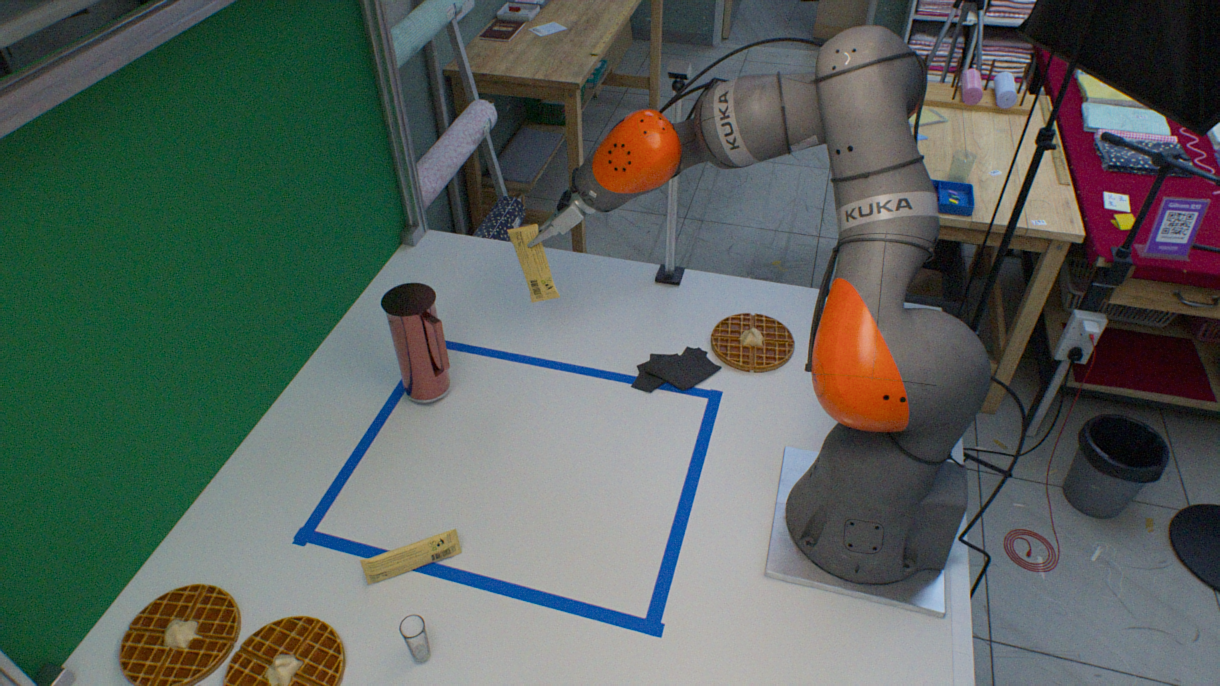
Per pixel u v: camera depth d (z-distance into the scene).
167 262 1.321
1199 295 2.273
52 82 1.029
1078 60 1.716
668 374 1.660
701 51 5.174
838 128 1.118
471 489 1.487
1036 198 2.423
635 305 1.868
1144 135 2.616
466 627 1.284
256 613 1.313
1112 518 2.476
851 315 1.102
